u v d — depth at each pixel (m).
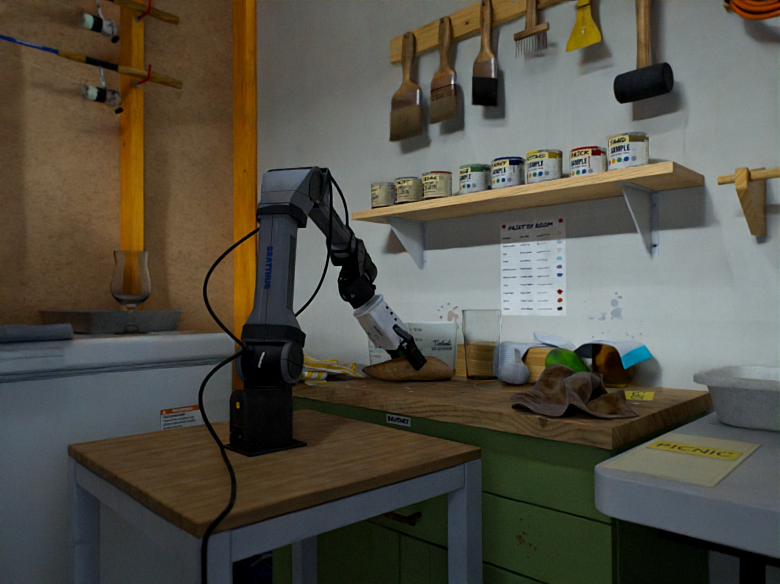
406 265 1.662
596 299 1.282
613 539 0.829
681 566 1.015
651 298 1.202
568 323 1.326
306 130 1.971
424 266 1.615
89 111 1.839
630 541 0.866
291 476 0.725
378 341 1.277
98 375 1.157
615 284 1.253
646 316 1.209
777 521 0.545
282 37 2.065
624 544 0.851
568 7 1.329
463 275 1.526
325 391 1.216
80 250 1.815
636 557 0.881
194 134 2.088
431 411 1.023
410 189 1.480
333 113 1.878
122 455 0.831
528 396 0.995
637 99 1.162
